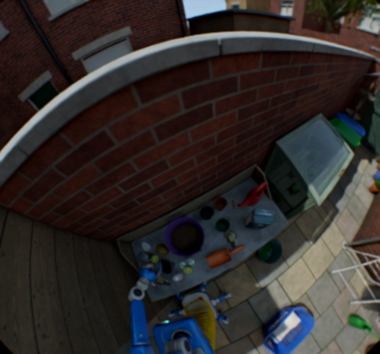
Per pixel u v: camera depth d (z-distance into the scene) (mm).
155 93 322
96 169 397
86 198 458
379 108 1117
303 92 609
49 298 230
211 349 414
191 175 696
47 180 308
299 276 1112
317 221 1414
